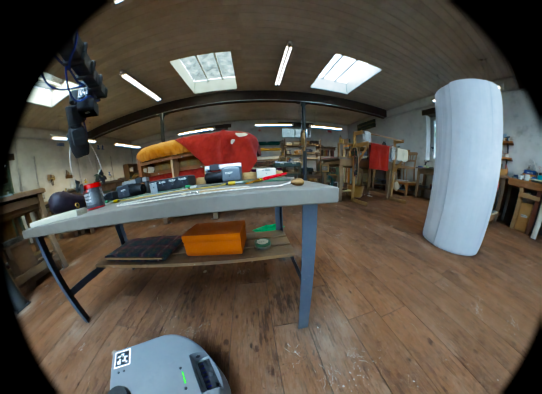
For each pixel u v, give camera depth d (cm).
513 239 75.2
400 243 113.0
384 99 331.5
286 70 241.3
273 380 35.0
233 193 29.7
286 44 166.0
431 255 89.0
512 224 98.1
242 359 41.9
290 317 60.0
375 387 28.0
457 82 48.2
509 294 31.7
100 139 320.9
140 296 64.6
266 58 207.4
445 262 77.4
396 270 81.2
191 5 69.8
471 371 17.5
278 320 58.7
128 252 61.8
